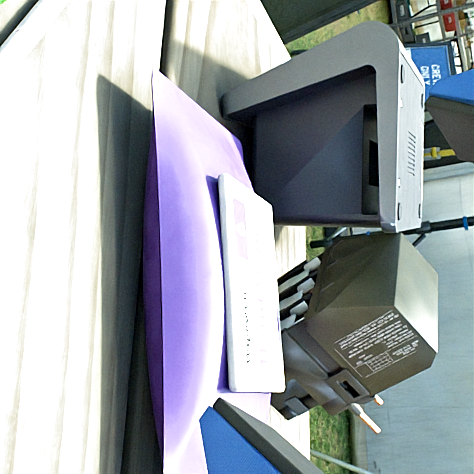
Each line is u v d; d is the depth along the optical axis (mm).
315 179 409
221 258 276
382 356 331
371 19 6460
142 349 288
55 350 231
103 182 276
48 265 235
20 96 235
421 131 470
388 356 330
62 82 260
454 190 3671
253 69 480
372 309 319
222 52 427
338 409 355
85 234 258
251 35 488
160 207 272
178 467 248
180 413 252
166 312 261
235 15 462
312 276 372
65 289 242
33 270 227
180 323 261
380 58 368
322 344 337
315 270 372
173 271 266
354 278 343
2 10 233
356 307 321
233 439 99
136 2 327
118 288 274
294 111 412
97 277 261
